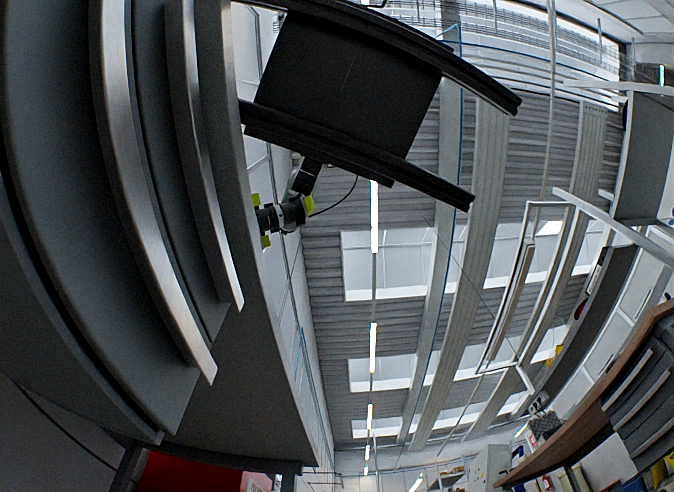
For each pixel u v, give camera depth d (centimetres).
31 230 9.3
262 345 44.4
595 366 236.7
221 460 69.2
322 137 33.9
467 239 500.3
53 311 10.9
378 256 719.3
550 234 701.8
